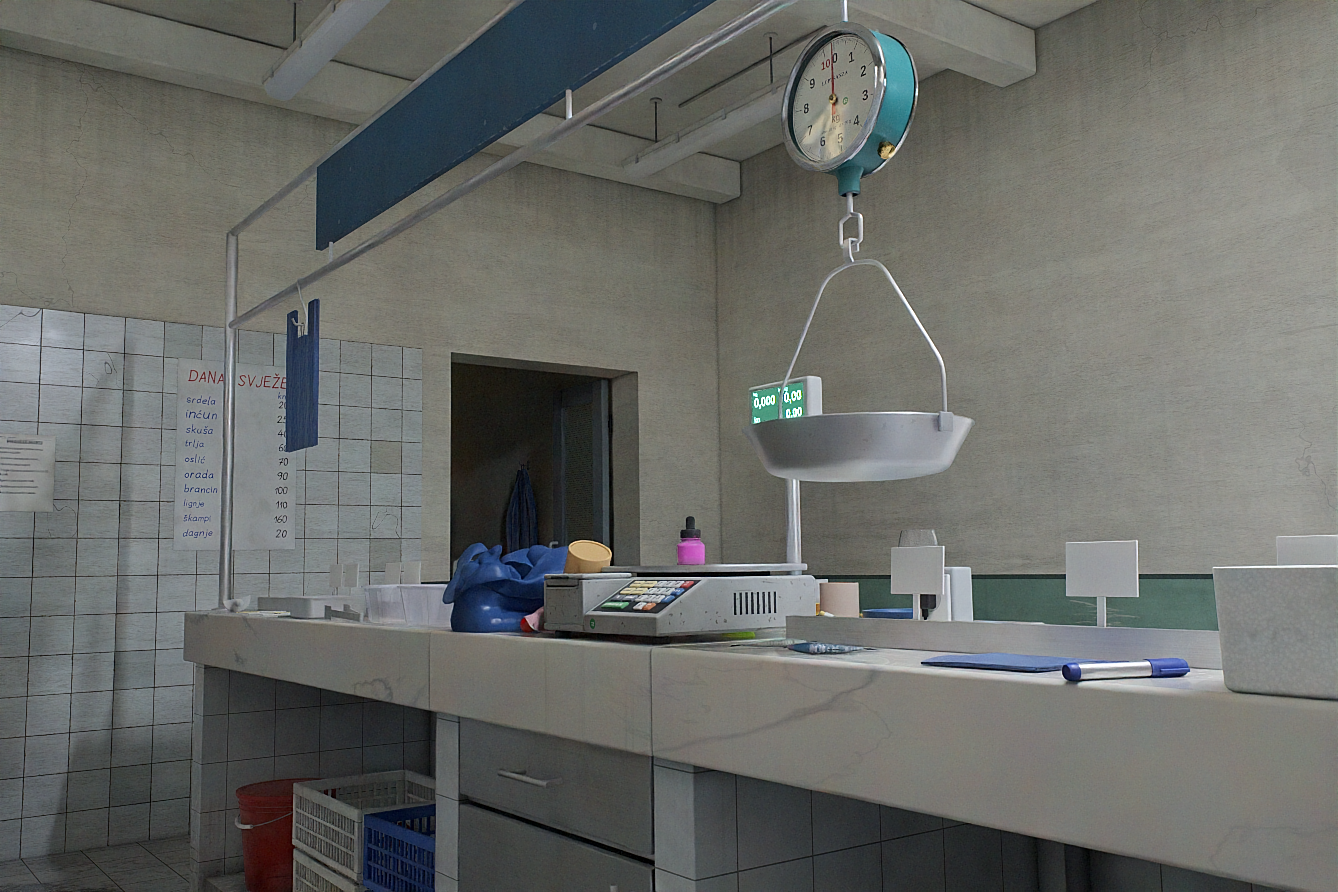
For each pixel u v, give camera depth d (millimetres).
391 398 5478
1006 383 5045
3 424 4539
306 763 3934
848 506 5774
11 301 4598
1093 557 1407
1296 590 999
